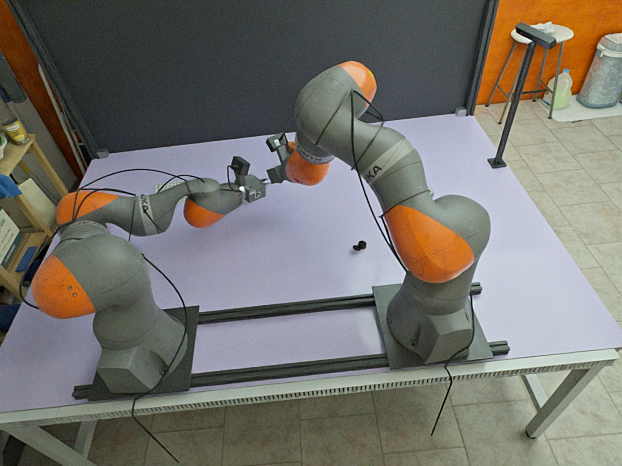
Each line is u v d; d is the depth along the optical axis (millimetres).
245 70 1841
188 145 2083
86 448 1666
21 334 1374
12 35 2464
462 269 907
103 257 931
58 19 1646
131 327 1057
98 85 1845
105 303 958
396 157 922
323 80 941
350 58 1835
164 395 1187
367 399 1905
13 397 1221
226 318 1321
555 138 3141
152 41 1728
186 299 1414
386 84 1933
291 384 1175
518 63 3314
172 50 1759
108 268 931
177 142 2077
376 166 936
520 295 1307
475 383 1912
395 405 1875
